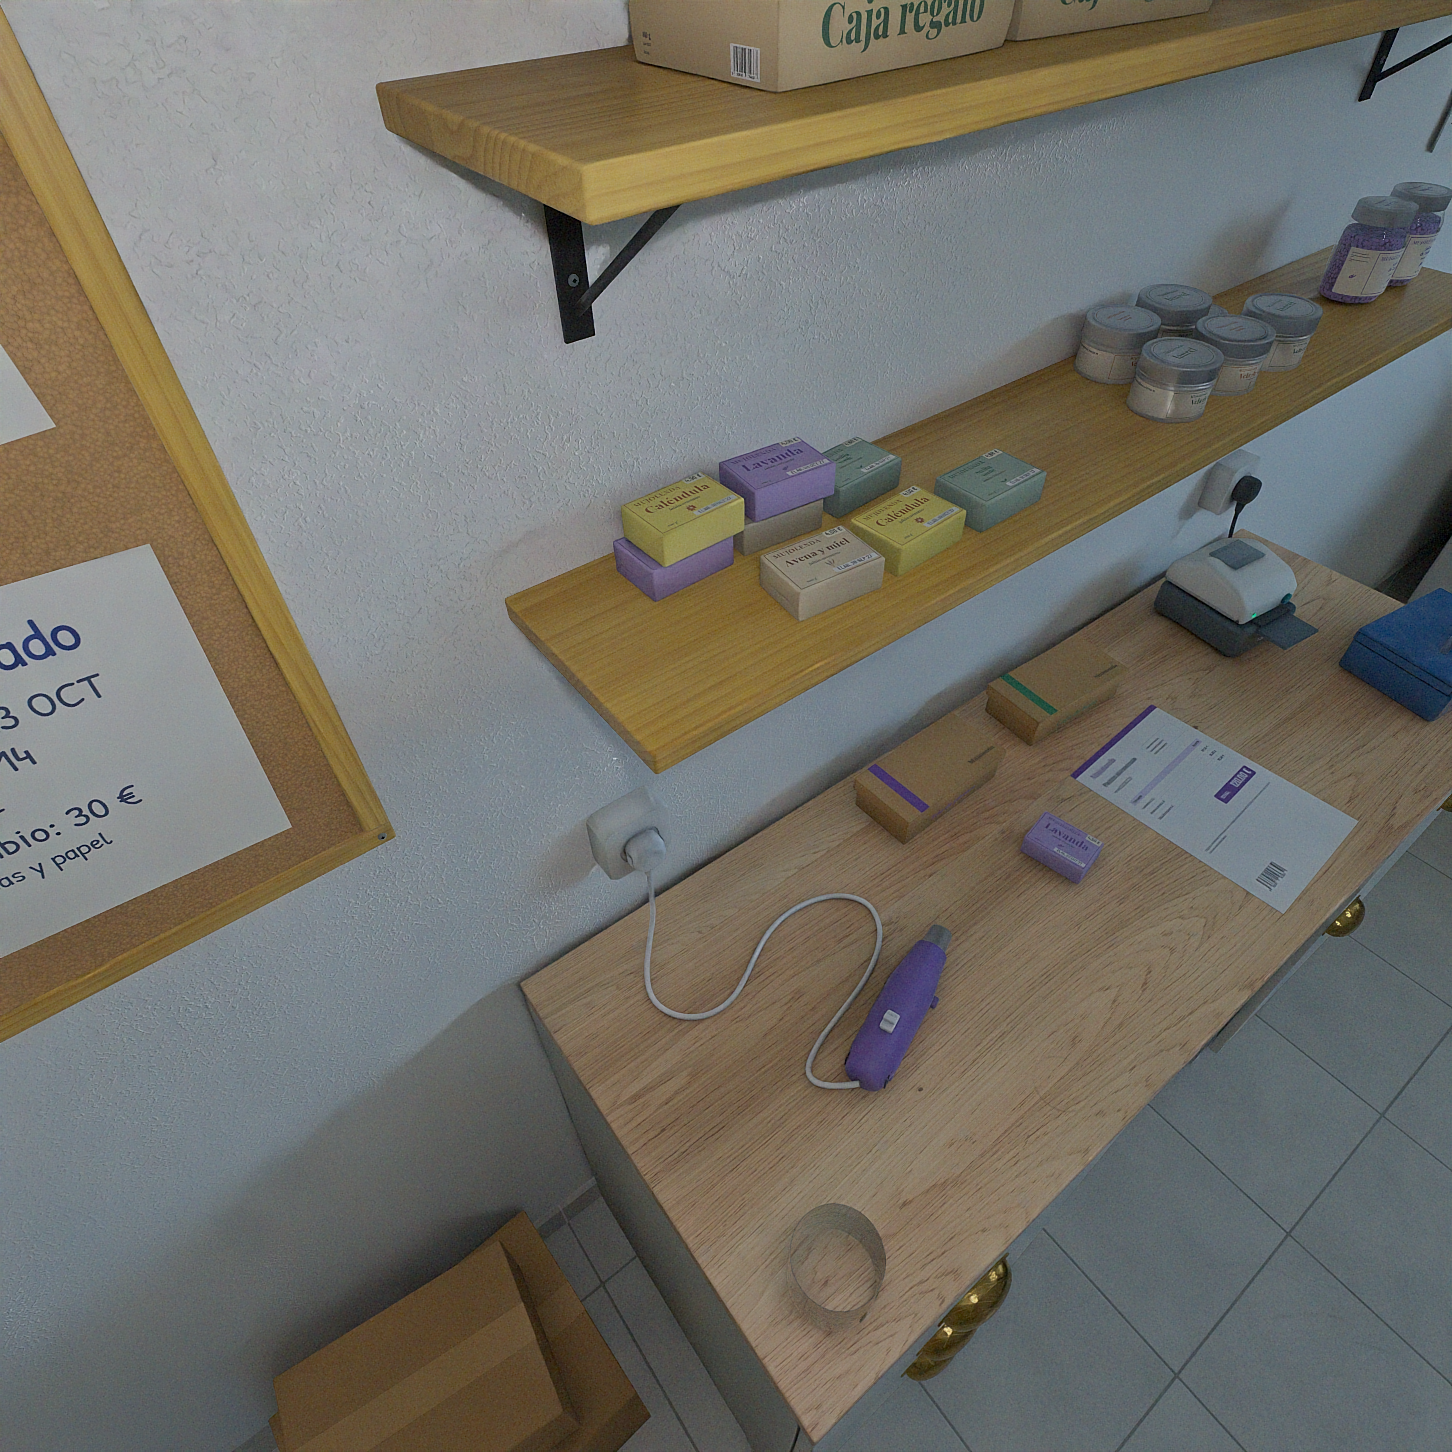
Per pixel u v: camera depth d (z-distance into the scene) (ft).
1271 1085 5.593
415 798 2.547
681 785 3.341
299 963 2.641
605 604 2.293
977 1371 4.598
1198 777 3.969
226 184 1.486
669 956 3.401
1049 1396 4.519
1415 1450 4.340
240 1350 3.741
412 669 2.283
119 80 1.337
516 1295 3.781
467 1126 3.834
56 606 1.655
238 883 2.284
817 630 2.201
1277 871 3.611
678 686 2.069
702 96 1.390
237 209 1.514
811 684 2.141
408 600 2.159
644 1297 4.861
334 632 2.086
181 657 1.854
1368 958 6.194
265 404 1.715
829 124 1.298
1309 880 3.577
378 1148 3.497
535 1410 3.505
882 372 2.723
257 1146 3.020
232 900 2.294
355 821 2.406
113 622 1.733
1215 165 3.165
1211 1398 4.499
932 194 2.439
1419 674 4.129
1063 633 4.738
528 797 2.846
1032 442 2.837
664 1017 3.228
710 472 2.524
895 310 2.605
